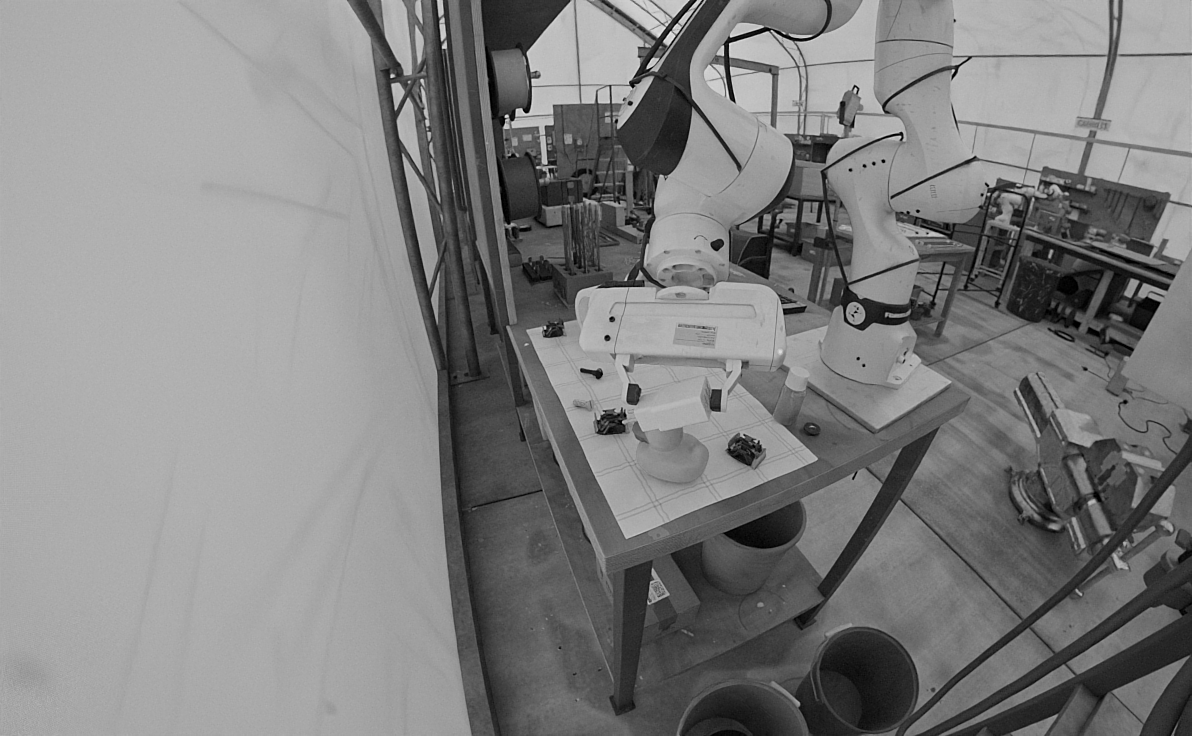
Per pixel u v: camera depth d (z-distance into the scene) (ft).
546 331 2.627
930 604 3.313
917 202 1.401
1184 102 6.940
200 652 0.672
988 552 3.627
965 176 1.171
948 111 1.154
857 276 1.806
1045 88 12.390
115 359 0.639
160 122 0.776
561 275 3.017
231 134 1.207
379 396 3.239
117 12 0.517
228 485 1.031
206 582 0.794
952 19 0.945
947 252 6.753
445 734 2.152
